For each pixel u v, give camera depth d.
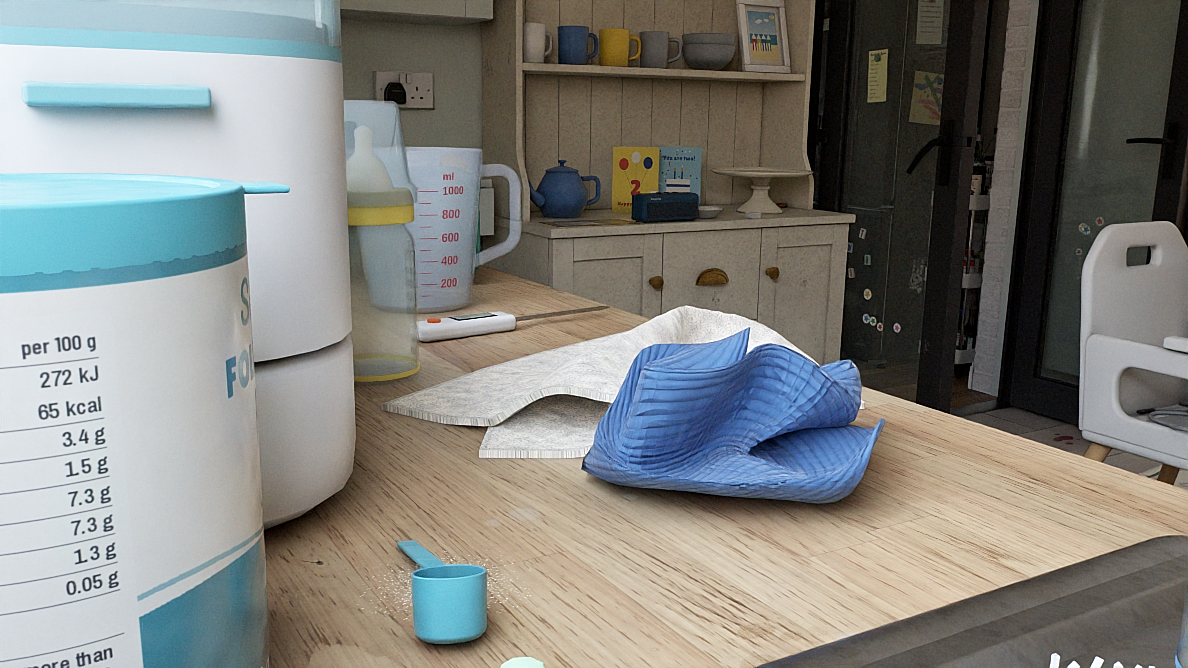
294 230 0.414
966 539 0.450
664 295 2.561
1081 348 1.858
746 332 0.500
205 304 0.268
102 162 0.366
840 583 0.405
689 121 2.944
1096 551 0.439
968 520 0.471
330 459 0.449
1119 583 0.404
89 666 0.254
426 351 0.786
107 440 0.248
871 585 0.404
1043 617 0.375
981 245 4.732
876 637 0.356
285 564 0.415
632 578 0.407
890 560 0.427
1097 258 1.837
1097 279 1.841
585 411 0.613
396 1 2.273
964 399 4.089
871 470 0.536
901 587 0.403
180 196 0.256
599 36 2.655
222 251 0.274
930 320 2.920
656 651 0.352
